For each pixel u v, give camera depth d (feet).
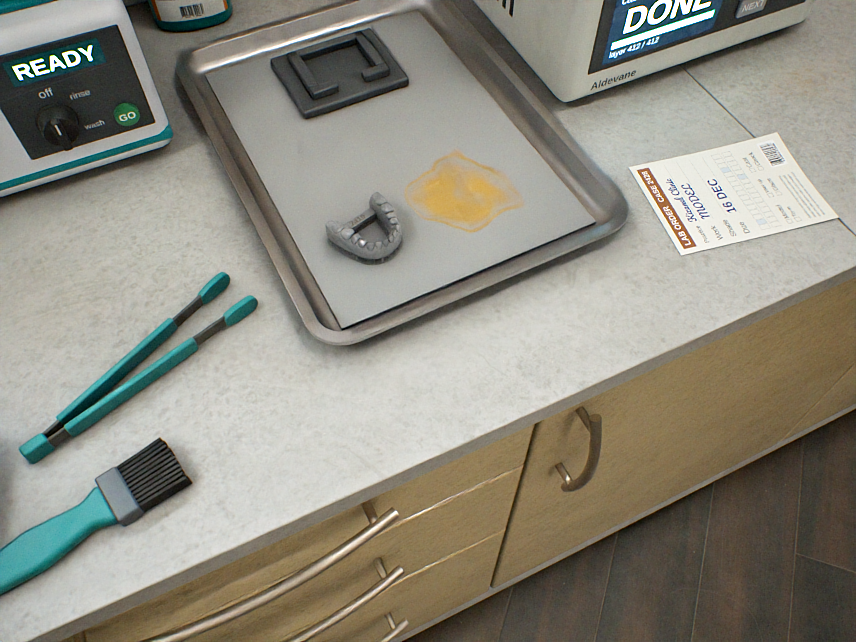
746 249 2.042
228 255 2.028
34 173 2.072
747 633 4.032
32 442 1.671
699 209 2.117
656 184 2.170
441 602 3.346
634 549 4.279
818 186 2.170
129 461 1.659
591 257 2.026
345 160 2.204
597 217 2.093
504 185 2.150
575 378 1.821
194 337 1.832
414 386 1.808
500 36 2.549
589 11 2.040
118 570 1.568
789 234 2.071
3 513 1.635
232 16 2.608
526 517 2.837
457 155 2.213
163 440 1.685
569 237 2.056
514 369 1.835
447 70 2.428
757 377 2.760
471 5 2.645
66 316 1.919
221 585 1.944
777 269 2.004
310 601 2.418
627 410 2.352
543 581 4.180
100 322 1.909
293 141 2.248
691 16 2.233
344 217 2.083
